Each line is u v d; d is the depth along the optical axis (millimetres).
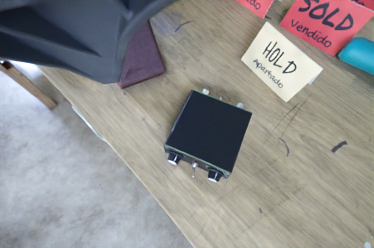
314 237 311
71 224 1106
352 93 402
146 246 1088
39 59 111
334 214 324
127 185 1183
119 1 69
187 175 328
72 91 368
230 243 300
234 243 300
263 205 321
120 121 354
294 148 357
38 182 1168
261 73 399
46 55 114
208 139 310
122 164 1222
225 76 401
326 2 404
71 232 1094
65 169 1197
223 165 297
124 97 371
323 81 409
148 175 325
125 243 1087
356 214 327
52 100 1330
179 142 305
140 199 1161
